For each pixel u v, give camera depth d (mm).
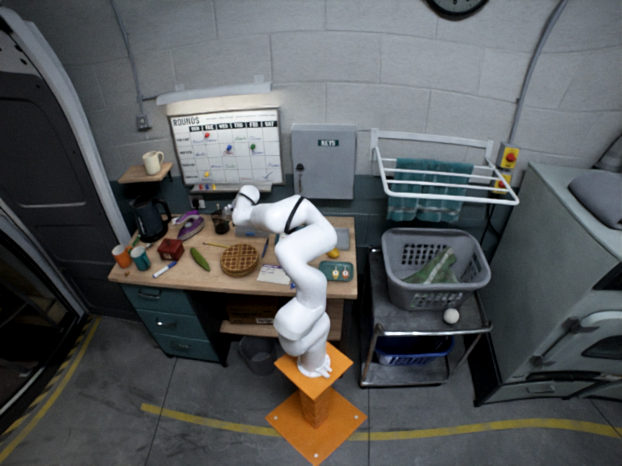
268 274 1364
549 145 1253
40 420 1569
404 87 1195
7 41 918
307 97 1263
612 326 934
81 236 1577
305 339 920
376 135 1352
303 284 791
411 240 1496
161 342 1787
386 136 1344
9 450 1481
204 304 1610
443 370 1715
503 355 1429
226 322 1884
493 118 1221
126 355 1952
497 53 1024
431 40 1039
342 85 1216
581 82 1055
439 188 1357
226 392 1803
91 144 1241
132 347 2009
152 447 1478
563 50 989
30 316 1985
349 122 1326
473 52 1040
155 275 1348
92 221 1479
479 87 1137
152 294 1446
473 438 1485
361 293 2070
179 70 1182
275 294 1309
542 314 1127
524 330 1259
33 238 1621
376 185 1529
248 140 1398
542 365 1161
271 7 1001
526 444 1425
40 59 950
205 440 1548
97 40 1074
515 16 932
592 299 896
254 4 993
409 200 1396
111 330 2106
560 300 1012
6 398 1664
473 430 1522
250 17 1030
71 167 1258
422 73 1141
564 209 1006
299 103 1284
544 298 1124
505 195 1484
